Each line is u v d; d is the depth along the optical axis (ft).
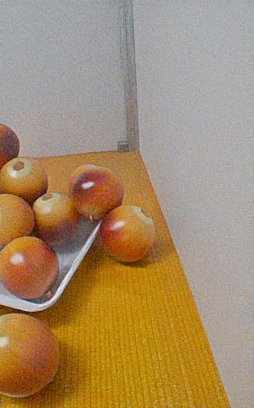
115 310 1.224
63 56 2.459
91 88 2.617
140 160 2.647
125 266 1.463
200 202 1.044
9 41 2.342
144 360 1.010
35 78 2.522
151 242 1.415
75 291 1.329
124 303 1.256
